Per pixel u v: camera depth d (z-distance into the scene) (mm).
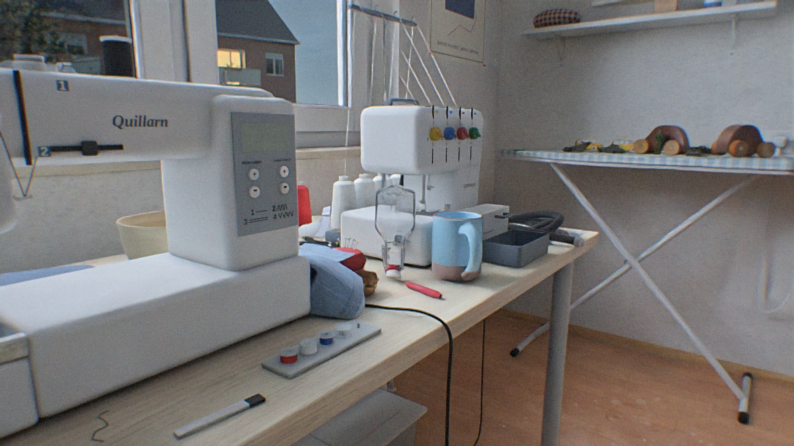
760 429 1694
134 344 465
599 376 2047
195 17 1291
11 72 403
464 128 988
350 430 1295
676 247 2151
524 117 2460
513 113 2490
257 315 578
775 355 2000
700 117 2024
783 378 1986
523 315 2621
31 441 398
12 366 389
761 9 1715
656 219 2180
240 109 542
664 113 2098
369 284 733
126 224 776
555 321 1228
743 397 1837
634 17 1933
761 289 1993
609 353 2257
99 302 466
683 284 2157
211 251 579
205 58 1328
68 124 433
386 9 1827
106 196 1075
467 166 1050
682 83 2042
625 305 2315
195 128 528
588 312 2423
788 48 1828
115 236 1101
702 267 2104
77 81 438
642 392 1926
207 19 1319
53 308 450
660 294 1951
